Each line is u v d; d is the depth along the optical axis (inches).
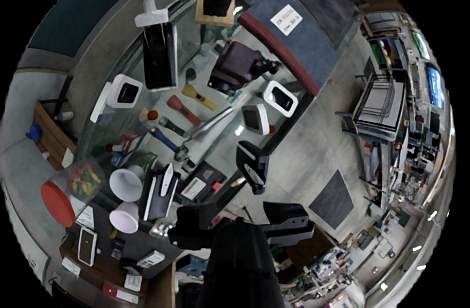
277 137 15.07
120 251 13.93
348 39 12.91
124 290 13.54
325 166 68.73
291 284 44.59
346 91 57.44
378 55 53.14
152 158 20.08
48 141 20.09
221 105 31.16
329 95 55.55
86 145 10.60
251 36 27.09
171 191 12.10
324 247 51.15
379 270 105.86
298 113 14.77
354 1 9.62
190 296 24.06
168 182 11.53
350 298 58.10
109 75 9.22
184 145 32.08
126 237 14.41
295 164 62.41
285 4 9.16
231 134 50.99
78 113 34.03
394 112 32.70
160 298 16.14
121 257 14.63
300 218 5.11
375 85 43.33
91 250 10.65
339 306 43.97
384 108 35.87
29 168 12.71
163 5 29.83
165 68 8.94
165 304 14.16
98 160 16.49
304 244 60.87
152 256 15.20
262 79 31.18
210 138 32.98
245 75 8.83
